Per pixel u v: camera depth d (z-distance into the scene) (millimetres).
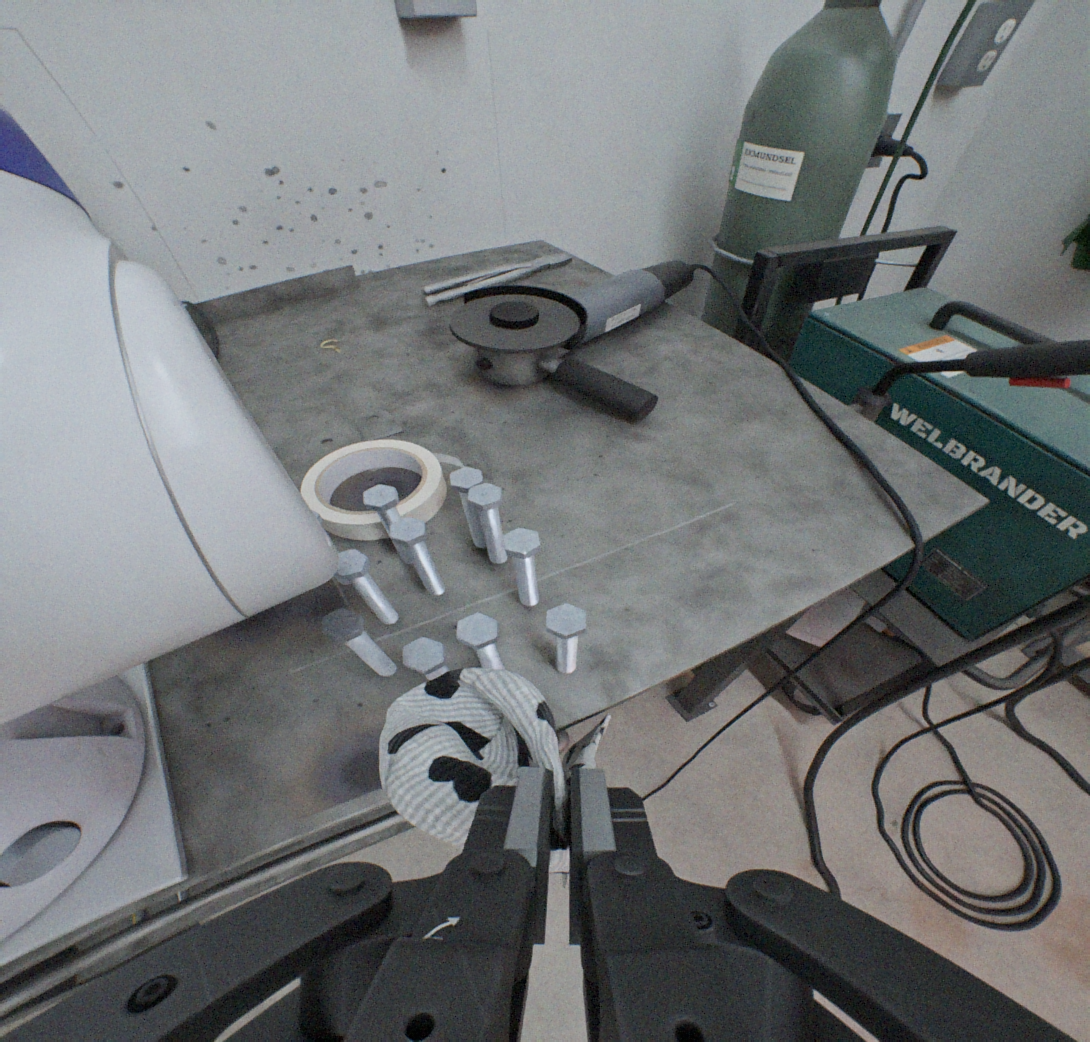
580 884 78
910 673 751
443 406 513
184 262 626
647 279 593
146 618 141
